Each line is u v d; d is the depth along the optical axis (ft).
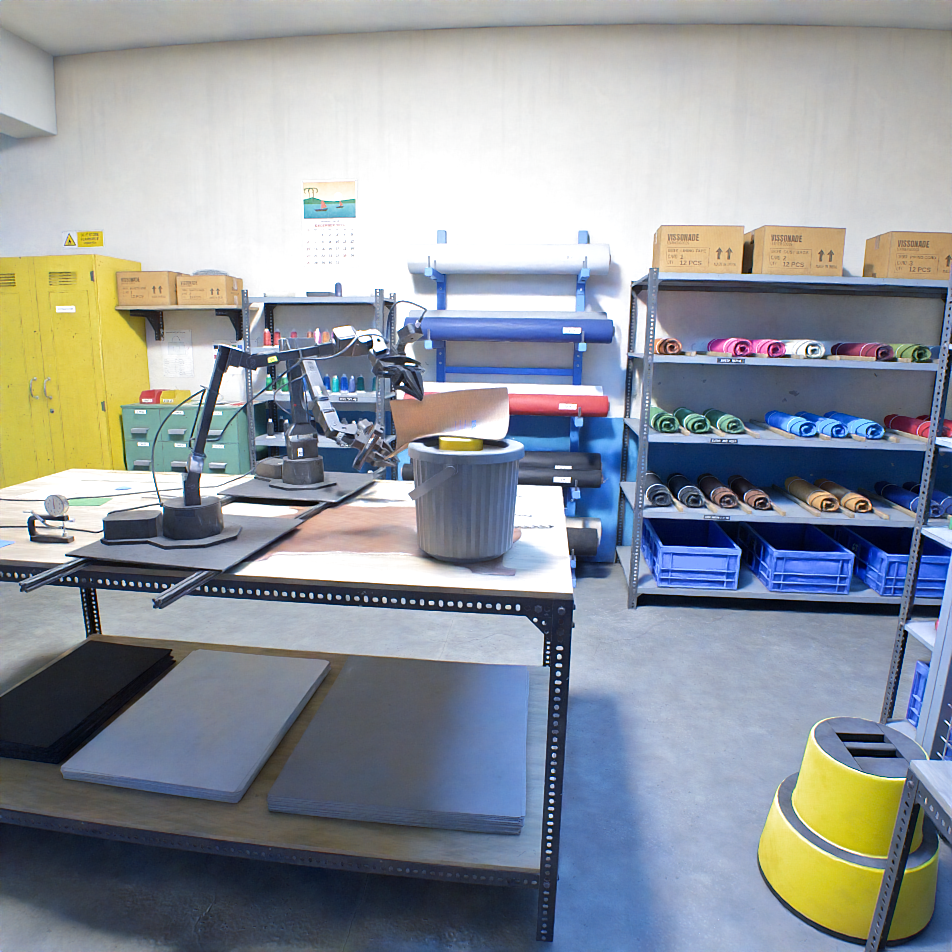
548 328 11.058
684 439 10.231
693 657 9.224
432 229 12.227
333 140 12.073
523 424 12.814
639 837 5.789
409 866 4.711
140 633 9.675
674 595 11.514
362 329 12.760
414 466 4.681
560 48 11.332
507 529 4.691
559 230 11.992
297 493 6.289
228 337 13.078
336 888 5.182
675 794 6.363
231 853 4.867
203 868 5.330
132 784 5.315
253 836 4.865
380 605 4.292
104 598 10.939
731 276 9.654
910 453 12.130
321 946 4.644
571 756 6.973
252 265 12.725
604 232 11.914
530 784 5.539
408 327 4.924
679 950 4.636
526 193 11.916
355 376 12.969
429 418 5.072
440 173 12.001
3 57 11.047
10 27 10.957
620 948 4.661
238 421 12.077
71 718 5.986
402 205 12.193
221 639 9.561
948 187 11.100
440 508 4.528
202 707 6.416
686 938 4.737
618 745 7.170
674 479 11.815
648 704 8.004
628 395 12.412
